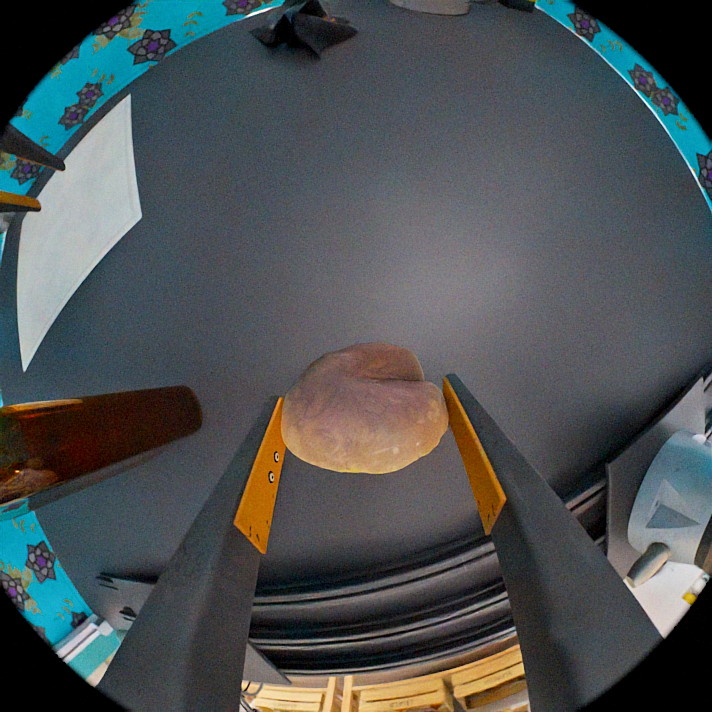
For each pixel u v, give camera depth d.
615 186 0.169
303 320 0.193
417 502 0.186
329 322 0.192
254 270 0.196
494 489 0.051
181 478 0.202
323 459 0.073
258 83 0.200
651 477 0.134
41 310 0.225
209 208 0.201
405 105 0.187
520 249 0.180
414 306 0.187
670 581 0.536
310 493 0.192
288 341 0.194
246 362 0.197
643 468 0.143
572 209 0.175
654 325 0.166
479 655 0.883
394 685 0.783
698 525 0.069
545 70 0.171
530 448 0.179
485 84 0.180
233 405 0.197
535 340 0.179
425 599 0.184
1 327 0.247
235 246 0.198
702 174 0.127
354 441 0.072
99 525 0.216
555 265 0.177
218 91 0.204
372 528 0.189
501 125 0.180
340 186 0.192
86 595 0.230
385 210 0.189
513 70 0.176
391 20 0.188
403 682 0.787
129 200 0.210
